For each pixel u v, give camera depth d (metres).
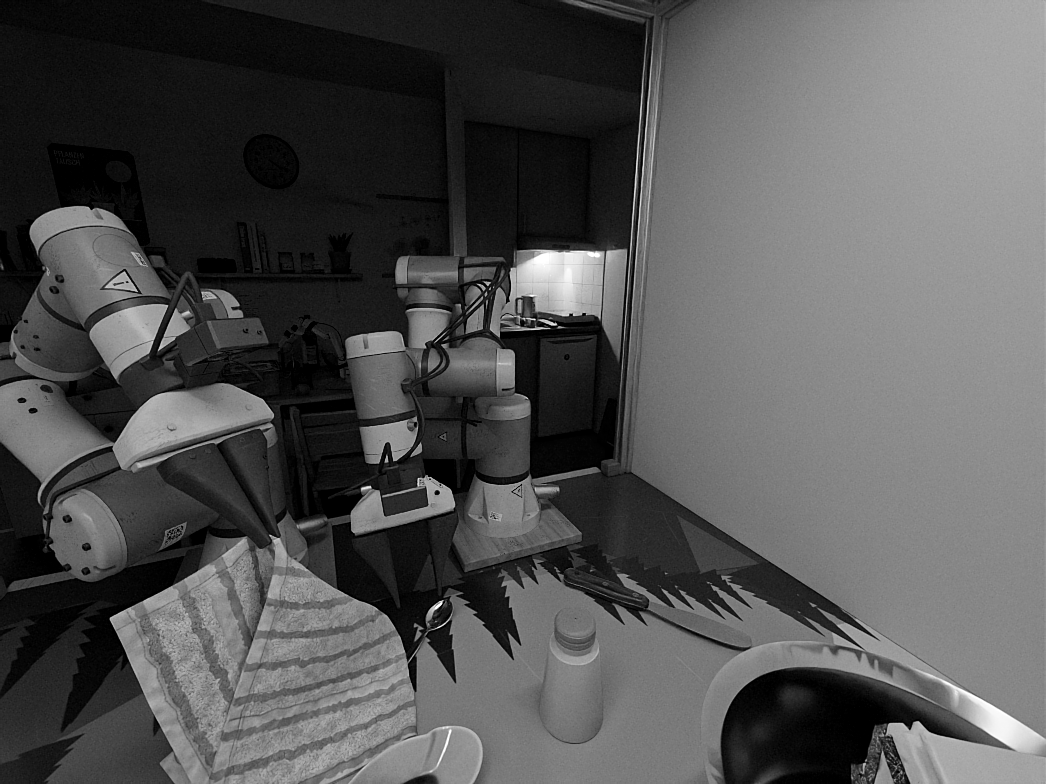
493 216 3.245
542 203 3.377
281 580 0.377
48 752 0.419
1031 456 0.426
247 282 2.487
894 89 0.494
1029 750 0.310
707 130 0.717
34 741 0.428
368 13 1.926
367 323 2.799
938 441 0.488
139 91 2.136
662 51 0.775
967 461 0.468
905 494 0.520
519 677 0.493
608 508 0.835
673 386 0.839
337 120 2.485
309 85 2.397
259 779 0.377
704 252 0.744
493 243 3.292
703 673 0.501
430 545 0.532
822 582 0.619
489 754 0.416
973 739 0.331
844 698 0.374
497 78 2.348
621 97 2.594
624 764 0.409
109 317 0.357
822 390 0.592
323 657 0.415
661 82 0.788
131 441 0.329
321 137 2.472
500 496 0.711
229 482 0.367
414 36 2.016
